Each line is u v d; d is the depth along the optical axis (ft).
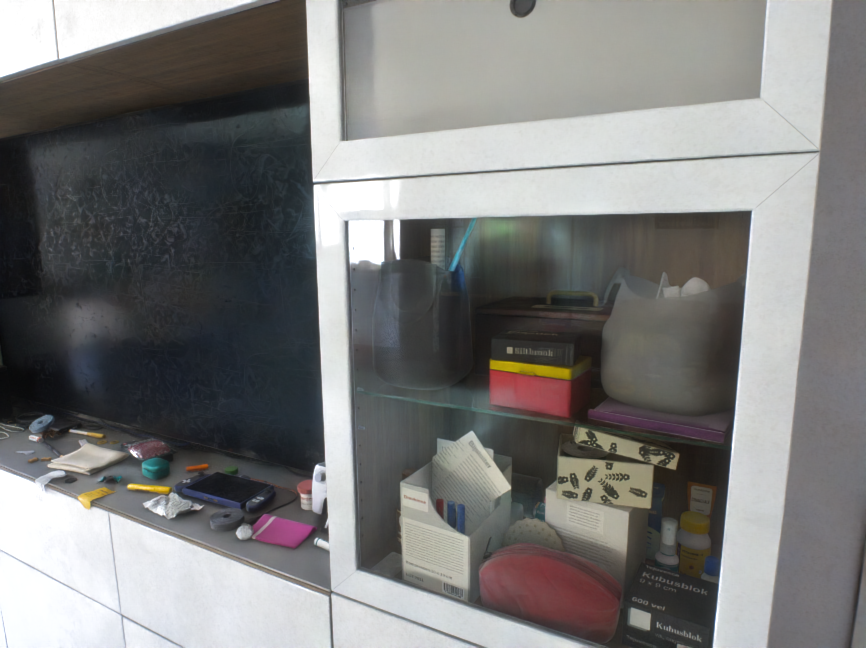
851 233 2.725
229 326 4.248
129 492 4.058
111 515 3.825
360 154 2.407
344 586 2.849
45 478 4.275
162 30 2.909
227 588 3.322
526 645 2.383
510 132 2.078
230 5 2.632
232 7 2.634
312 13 2.416
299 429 4.058
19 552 4.625
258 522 3.586
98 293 5.012
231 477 4.157
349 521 2.764
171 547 3.536
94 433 5.191
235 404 4.349
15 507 4.529
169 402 4.749
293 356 3.977
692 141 1.795
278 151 3.761
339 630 2.913
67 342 5.386
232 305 4.198
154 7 2.880
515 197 2.109
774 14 1.638
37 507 4.340
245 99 3.833
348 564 2.812
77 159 4.867
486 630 2.470
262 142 3.817
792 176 1.681
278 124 3.727
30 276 5.537
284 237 3.850
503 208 2.138
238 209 4.019
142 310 4.737
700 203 1.813
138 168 4.486
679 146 1.815
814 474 2.957
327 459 2.771
